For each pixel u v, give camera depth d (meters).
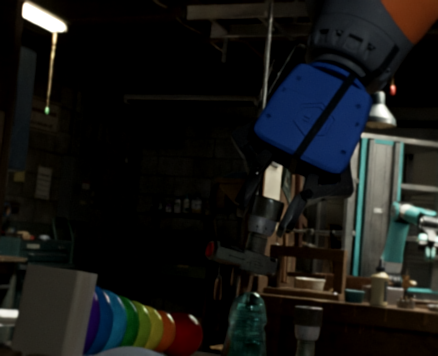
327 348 2.981
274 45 6.200
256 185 0.780
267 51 3.121
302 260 7.449
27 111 1.075
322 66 0.806
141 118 8.217
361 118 0.796
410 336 2.878
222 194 7.560
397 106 7.349
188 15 4.571
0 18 1.025
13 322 2.704
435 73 6.335
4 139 1.006
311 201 0.788
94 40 6.078
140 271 8.102
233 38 5.607
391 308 2.830
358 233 3.872
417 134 7.252
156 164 8.165
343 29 0.806
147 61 6.585
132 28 5.970
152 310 0.896
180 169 8.062
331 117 0.793
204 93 7.737
